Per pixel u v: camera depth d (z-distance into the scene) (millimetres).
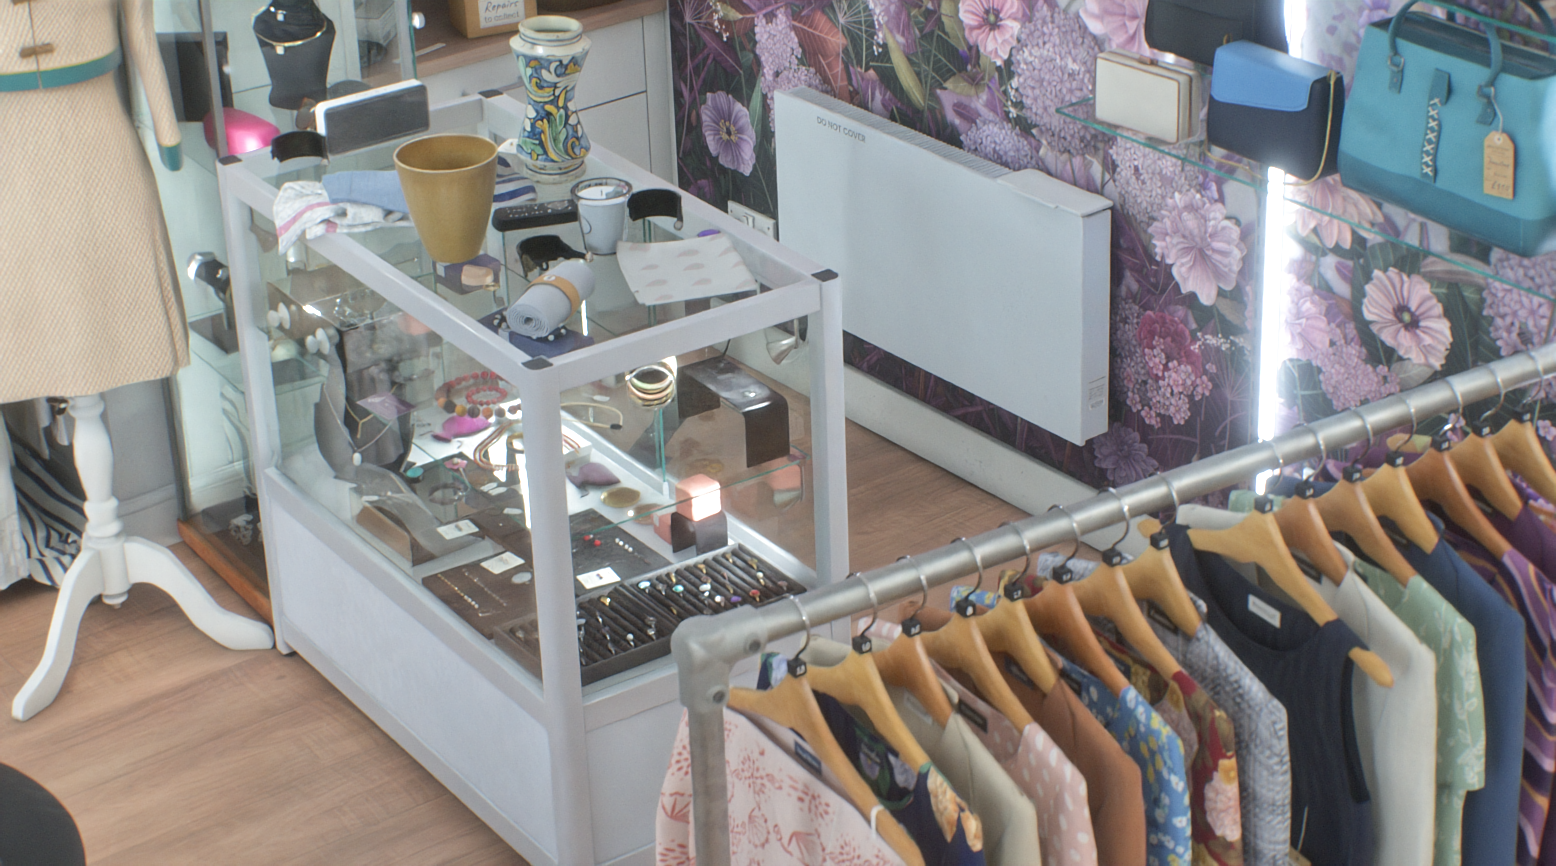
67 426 5344
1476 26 4378
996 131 5327
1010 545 2979
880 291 5592
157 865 4654
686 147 6136
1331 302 4786
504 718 4490
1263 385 4946
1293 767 3239
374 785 4832
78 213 4787
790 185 5722
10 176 4744
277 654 5210
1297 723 3208
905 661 2985
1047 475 5480
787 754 3006
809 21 5672
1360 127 4303
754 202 5999
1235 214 4902
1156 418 5212
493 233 5136
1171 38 4641
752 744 3022
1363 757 3213
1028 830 2866
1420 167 4223
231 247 4857
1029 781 2966
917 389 5748
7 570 5311
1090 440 5375
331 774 4865
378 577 4735
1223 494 5132
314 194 4660
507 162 4730
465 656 4534
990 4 5236
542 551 4200
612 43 6001
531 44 4579
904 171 5424
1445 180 4188
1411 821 3159
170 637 5276
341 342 4719
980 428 5625
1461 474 3344
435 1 6054
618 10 5968
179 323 4953
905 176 5426
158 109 4787
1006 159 5328
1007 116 5290
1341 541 3348
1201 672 3084
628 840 4475
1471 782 3169
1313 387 4877
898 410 5792
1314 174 4386
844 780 2876
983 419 5610
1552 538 3246
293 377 5142
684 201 4589
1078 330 5165
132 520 5511
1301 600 3146
